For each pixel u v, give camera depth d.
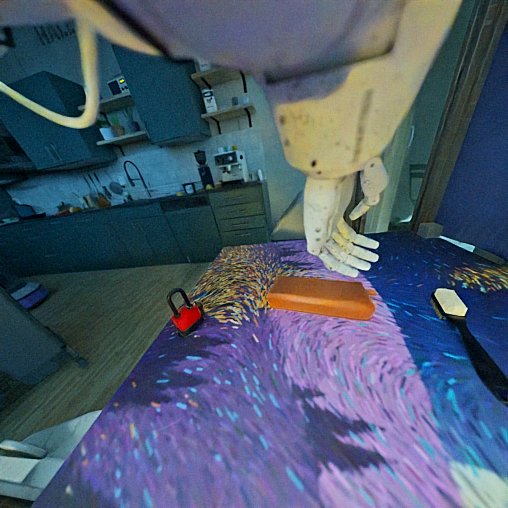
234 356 0.265
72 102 1.785
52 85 1.637
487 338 0.231
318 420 0.185
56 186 2.539
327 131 0.105
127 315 1.552
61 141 1.887
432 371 0.208
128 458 0.182
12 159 1.911
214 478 0.161
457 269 0.358
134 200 2.499
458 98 0.370
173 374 0.255
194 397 0.224
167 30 0.060
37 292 1.962
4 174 2.325
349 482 0.147
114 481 0.169
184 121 1.654
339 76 0.083
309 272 0.434
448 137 0.403
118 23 0.060
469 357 0.203
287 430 0.182
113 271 2.515
